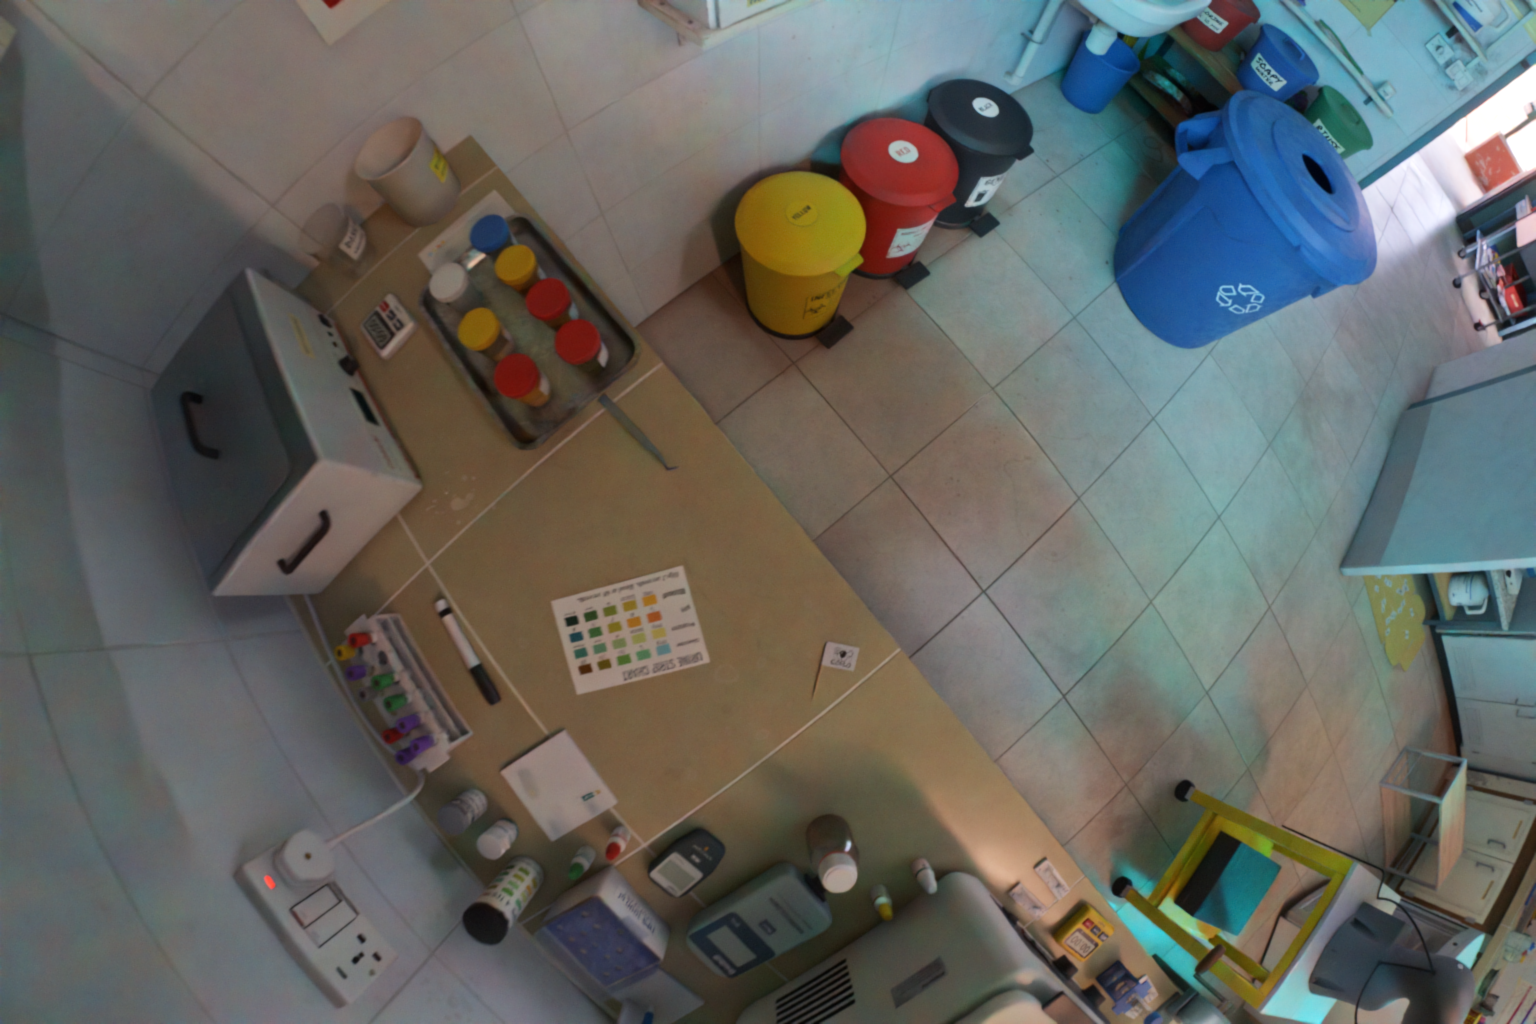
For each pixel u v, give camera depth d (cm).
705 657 57.6
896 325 153.7
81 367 34.8
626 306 140.0
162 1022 12.1
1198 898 107.8
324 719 51.5
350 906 34.5
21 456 23.1
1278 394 154.2
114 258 33.4
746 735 56.9
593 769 55.9
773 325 146.4
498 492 59.3
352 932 32.5
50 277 26.0
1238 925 104.1
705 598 58.3
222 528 39.2
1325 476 151.4
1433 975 32.5
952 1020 34.4
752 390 151.2
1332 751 140.3
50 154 17.4
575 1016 48.1
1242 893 105.4
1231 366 154.8
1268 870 106.0
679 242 130.6
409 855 48.7
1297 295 102.9
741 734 56.9
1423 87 67.8
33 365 26.5
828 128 125.0
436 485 59.3
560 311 55.1
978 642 144.7
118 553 33.6
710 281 154.5
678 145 98.4
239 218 46.2
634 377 60.7
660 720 56.9
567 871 54.8
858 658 57.9
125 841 19.6
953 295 155.0
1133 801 139.7
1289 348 156.4
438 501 59.1
